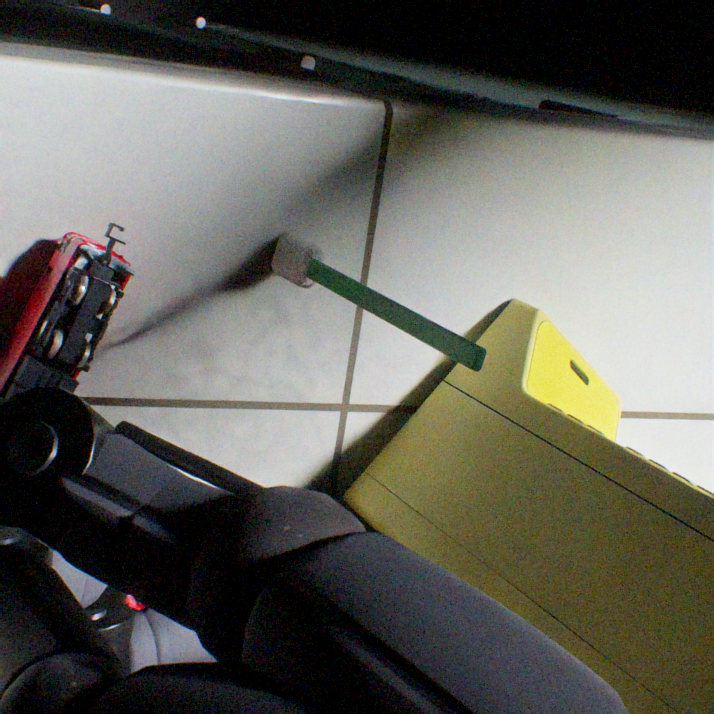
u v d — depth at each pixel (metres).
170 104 0.475
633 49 1.531
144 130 0.474
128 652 0.207
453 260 0.530
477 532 0.472
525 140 0.530
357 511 0.524
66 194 0.469
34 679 0.144
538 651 0.135
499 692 0.129
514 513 0.467
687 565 0.408
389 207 0.515
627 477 0.445
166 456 0.164
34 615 0.160
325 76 0.743
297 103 0.492
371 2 1.405
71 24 0.867
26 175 0.463
